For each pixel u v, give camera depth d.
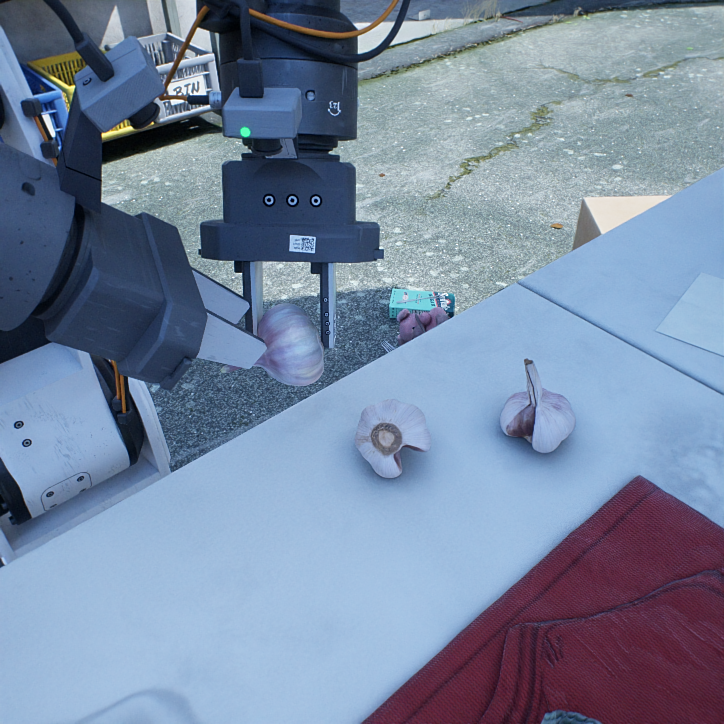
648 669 0.414
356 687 0.418
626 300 0.712
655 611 0.443
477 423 0.583
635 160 2.659
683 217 0.839
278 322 0.467
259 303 0.494
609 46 3.718
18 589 0.472
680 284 0.732
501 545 0.491
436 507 0.518
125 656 0.435
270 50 0.414
